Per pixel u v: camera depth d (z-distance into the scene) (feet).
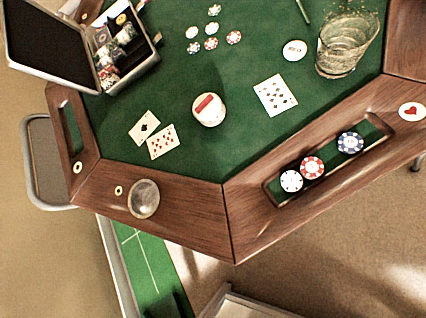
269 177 1.324
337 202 1.134
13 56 1.484
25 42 1.648
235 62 1.653
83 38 2.304
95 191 1.781
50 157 2.327
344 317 2.871
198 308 3.553
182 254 3.902
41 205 1.957
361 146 1.166
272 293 3.229
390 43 1.251
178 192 1.493
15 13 1.765
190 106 1.695
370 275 2.886
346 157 1.216
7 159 3.691
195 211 1.409
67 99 2.325
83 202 1.798
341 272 3.000
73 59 1.969
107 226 4.561
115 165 1.777
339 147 1.221
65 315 3.034
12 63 1.419
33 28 1.815
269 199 1.277
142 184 1.672
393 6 1.303
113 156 1.857
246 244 1.240
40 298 2.919
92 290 3.528
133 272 4.142
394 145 1.109
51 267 3.235
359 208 3.120
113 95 2.014
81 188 1.851
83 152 1.967
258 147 1.404
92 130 2.023
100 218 4.533
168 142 1.676
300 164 1.296
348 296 2.909
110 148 1.896
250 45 1.645
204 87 1.696
